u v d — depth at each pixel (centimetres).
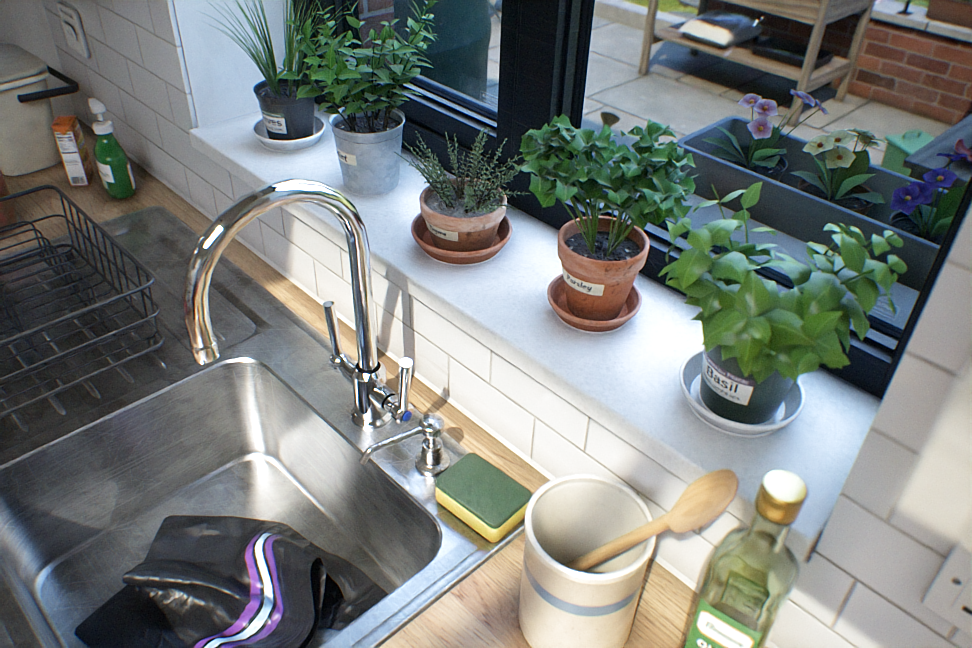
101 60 147.8
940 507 21.5
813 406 80.7
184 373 106.8
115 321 116.3
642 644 77.7
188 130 131.4
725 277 70.8
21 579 96.5
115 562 103.0
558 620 71.1
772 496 55.4
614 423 79.9
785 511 55.5
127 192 143.6
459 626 78.7
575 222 82.5
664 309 93.3
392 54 102.6
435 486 89.7
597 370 84.1
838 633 70.8
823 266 71.2
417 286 96.7
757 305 63.3
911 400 56.4
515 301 93.6
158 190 147.2
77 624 96.0
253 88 120.9
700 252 66.9
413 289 97.7
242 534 106.9
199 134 127.3
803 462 74.5
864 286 64.4
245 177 120.0
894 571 63.6
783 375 67.9
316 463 107.5
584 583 66.5
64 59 163.4
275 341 112.8
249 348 111.4
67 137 141.5
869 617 67.4
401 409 93.6
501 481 89.2
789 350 65.9
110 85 149.8
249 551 101.3
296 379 106.5
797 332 62.9
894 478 60.1
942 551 59.6
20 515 96.8
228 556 104.0
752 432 75.8
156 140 144.0
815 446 76.2
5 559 93.1
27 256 124.6
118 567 102.4
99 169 141.9
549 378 84.8
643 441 77.8
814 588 70.7
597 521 77.9
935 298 52.2
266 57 115.9
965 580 58.1
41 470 96.5
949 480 21.0
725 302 68.3
